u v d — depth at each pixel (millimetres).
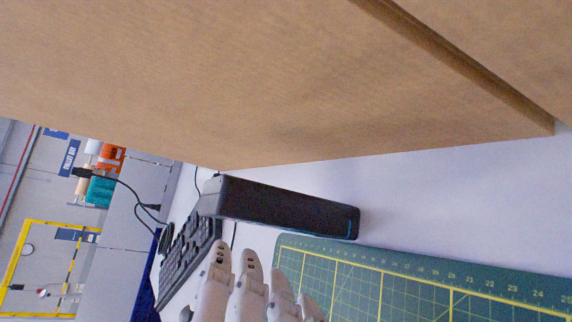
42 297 2054
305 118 193
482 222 163
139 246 1204
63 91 248
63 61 179
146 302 1186
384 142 209
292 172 365
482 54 96
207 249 548
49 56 176
